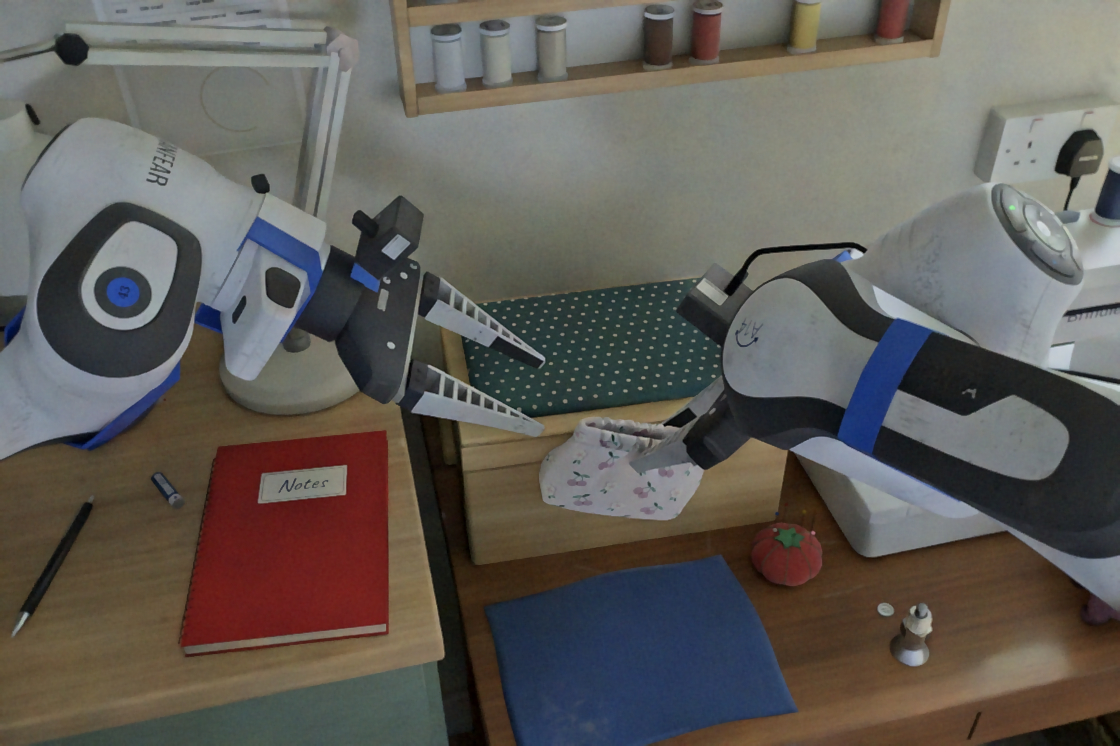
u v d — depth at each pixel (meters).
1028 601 0.967
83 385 0.635
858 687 0.898
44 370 0.640
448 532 1.047
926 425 0.430
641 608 0.967
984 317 0.551
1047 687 0.901
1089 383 0.389
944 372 0.433
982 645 0.929
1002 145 1.208
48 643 0.752
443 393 0.757
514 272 1.198
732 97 1.127
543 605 0.972
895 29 1.075
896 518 0.973
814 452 0.533
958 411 0.418
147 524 0.843
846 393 0.472
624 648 0.933
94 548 0.823
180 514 0.851
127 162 0.656
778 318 0.516
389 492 0.867
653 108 1.113
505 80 1.013
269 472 0.869
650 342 0.998
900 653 0.916
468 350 0.995
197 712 0.755
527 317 1.034
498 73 1.005
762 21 1.075
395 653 0.748
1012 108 1.209
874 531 0.978
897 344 0.454
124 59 0.752
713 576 0.995
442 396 0.729
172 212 0.663
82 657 0.742
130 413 0.702
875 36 1.094
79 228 0.635
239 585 0.775
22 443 0.692
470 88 1.017
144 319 0.622
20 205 0.719
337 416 0.944
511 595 0.983
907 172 1.242
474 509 0.963
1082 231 0.950
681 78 1.039
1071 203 1.332
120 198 0.650
